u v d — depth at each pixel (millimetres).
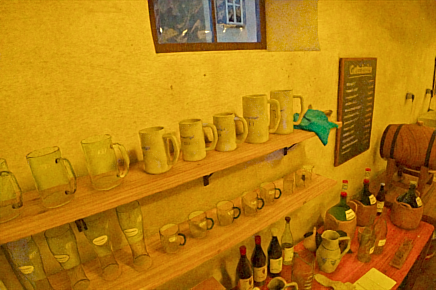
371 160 2103
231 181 1163
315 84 1382
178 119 927
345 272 1256
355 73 1568
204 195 1087
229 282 1332
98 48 718
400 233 1481
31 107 648
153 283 730
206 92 973
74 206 579
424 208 1648
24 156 662
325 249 1234
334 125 1101
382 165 2317
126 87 794
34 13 595
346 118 1615
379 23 1711
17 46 592
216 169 775
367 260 1287
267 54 1118
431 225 1497
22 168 664
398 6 1874
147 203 932
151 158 719
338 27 1403
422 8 2292
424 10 2342
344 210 1440
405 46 2101
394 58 1982
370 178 2190
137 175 740
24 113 641
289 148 1304
